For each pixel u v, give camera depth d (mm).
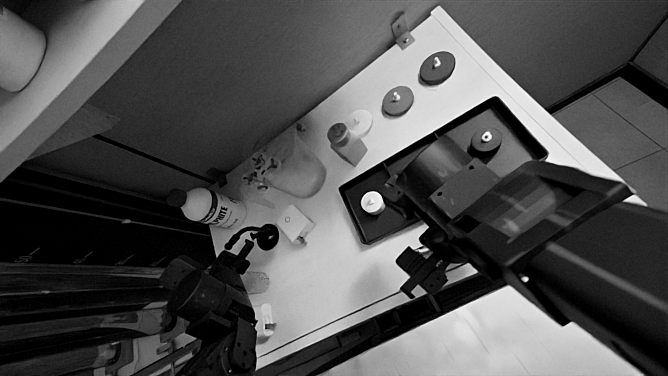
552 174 154
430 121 514
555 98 1116
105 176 620
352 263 518
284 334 549
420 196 247
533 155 428
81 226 664
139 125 544
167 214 740
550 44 816
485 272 170
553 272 127
